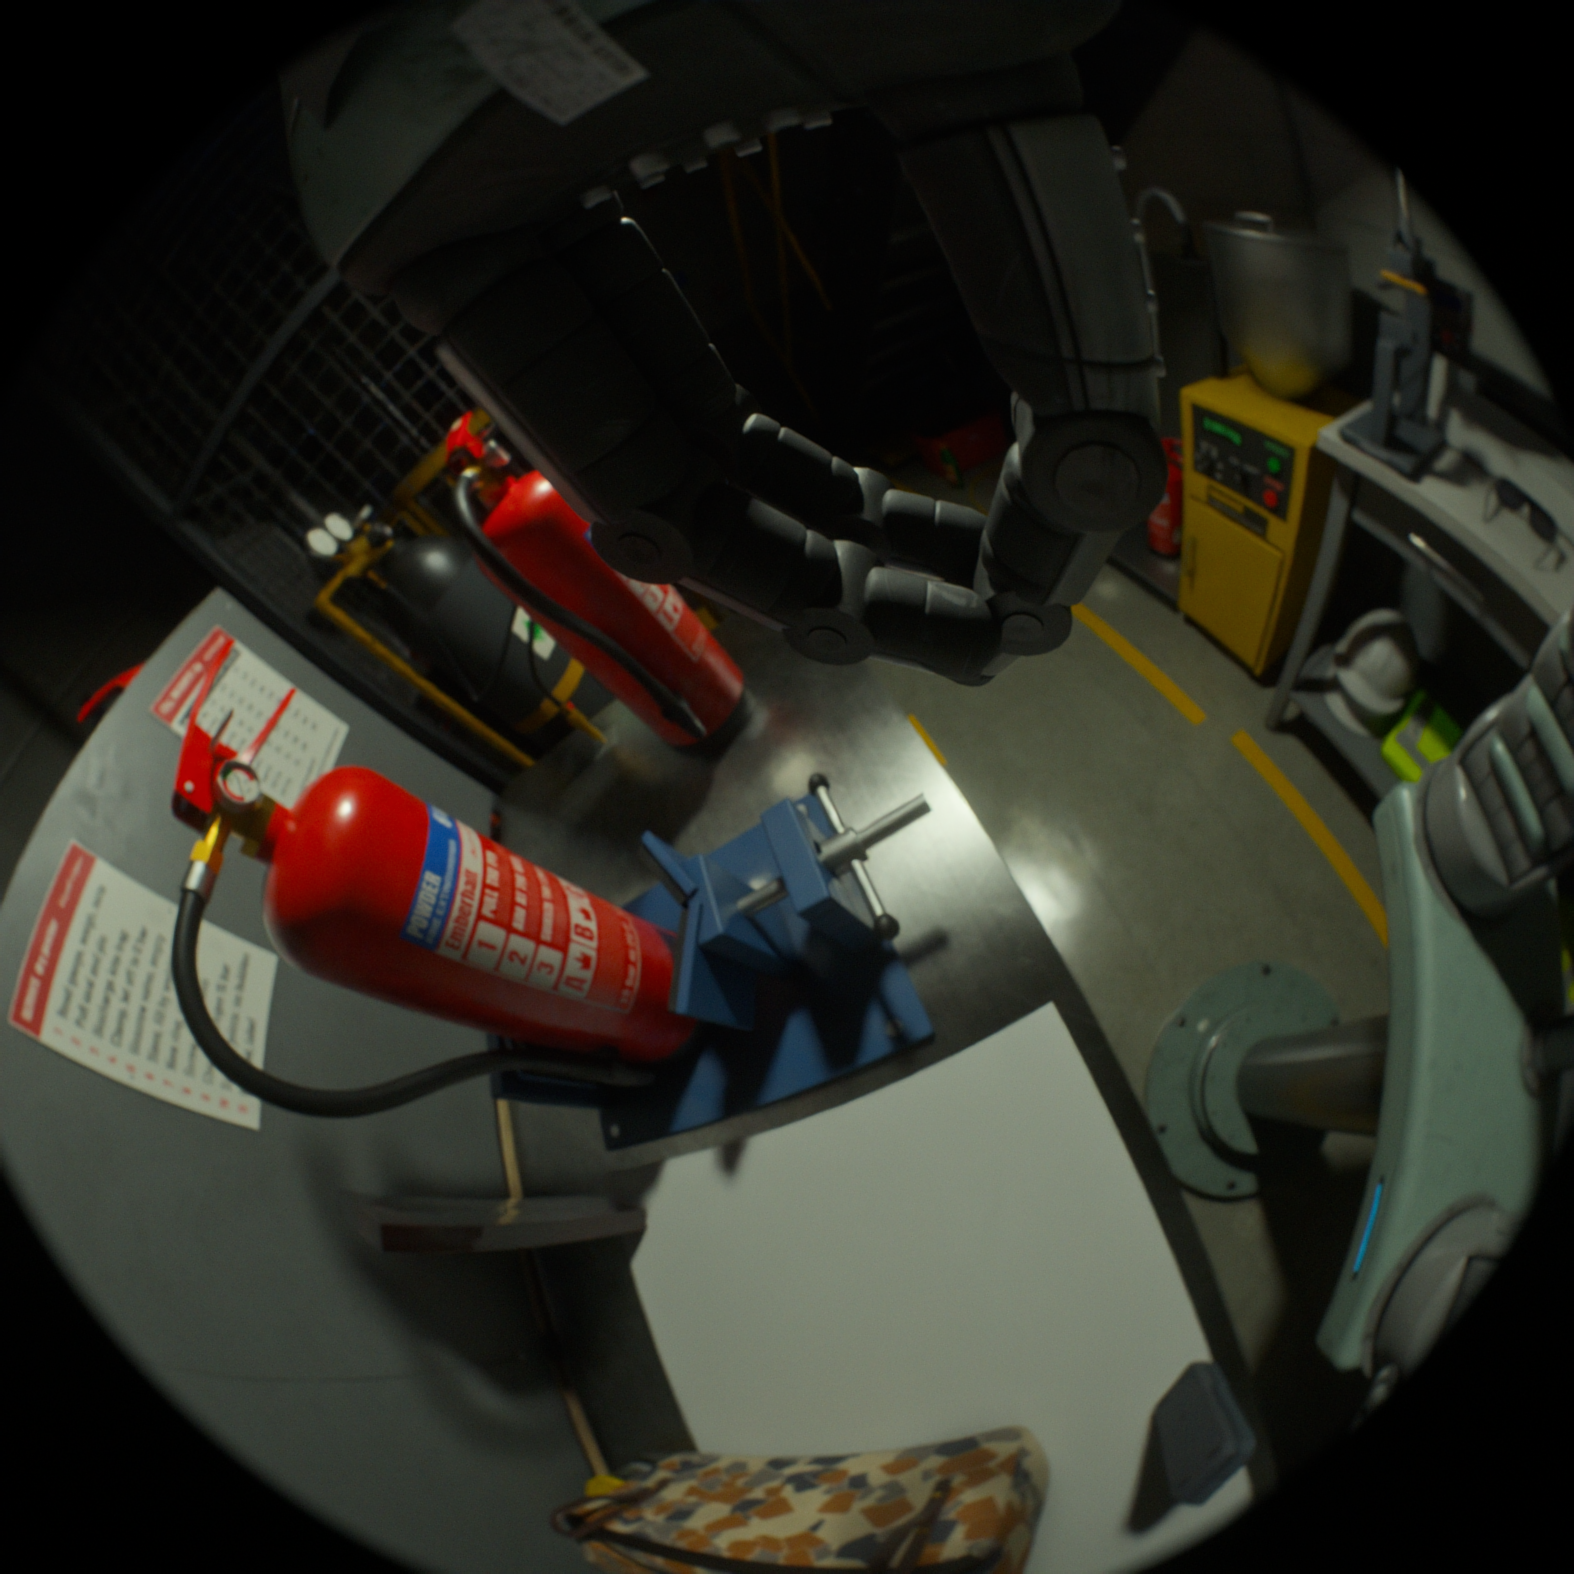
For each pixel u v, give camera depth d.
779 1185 0.390
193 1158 0.167
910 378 2.349
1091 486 0.051
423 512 1.554
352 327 1.781
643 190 1.805
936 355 2.029
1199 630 1.256
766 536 0.073
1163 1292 0.185
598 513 0.066
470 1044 0.595
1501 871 0.110
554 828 0.826
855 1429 0.205
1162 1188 0.242
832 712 0.658
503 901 0.318
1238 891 0.907
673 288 0.055
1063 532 0.060
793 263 2.515
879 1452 0.175
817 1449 0.197
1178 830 1.063
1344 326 0.284
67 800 0.170
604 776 0.825
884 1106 0.393
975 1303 0.255
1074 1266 0.239
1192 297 0.759
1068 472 0.050
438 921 0.268
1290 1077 0.430
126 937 0.207
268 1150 0.250
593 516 0.067
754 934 0.431
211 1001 0.280
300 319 0.431
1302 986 0.683
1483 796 0.137
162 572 1.459
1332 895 0.744
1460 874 0.157
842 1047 0.432
